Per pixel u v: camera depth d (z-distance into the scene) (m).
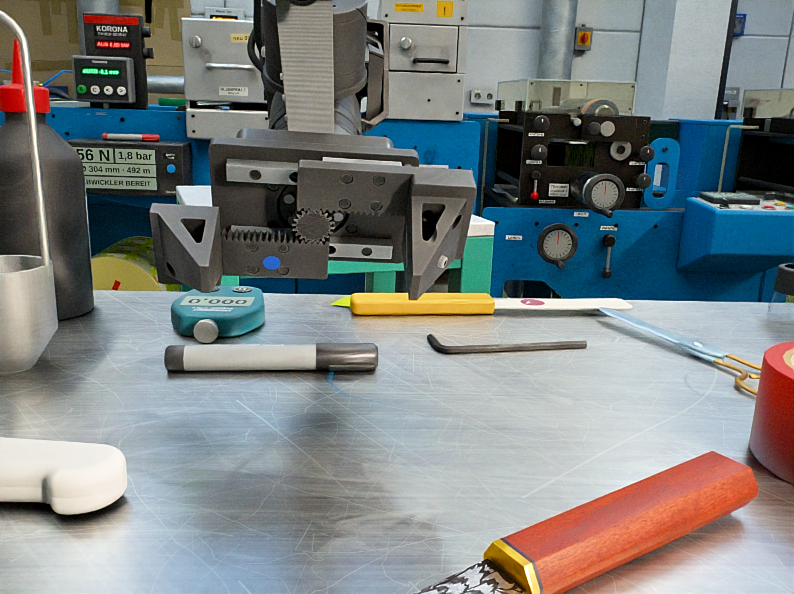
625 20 4.524
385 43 0.492
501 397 0.448
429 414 0.421
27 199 0.534
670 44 4.120
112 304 0.614
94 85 1.864
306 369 0.478
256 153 0.372
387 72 0.492
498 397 0.448
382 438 0.389
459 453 0.376
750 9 4.546
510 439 0.393
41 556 0.283
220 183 0.382
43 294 0.453
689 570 0.288
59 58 4.401
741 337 0.583
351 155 0.377
